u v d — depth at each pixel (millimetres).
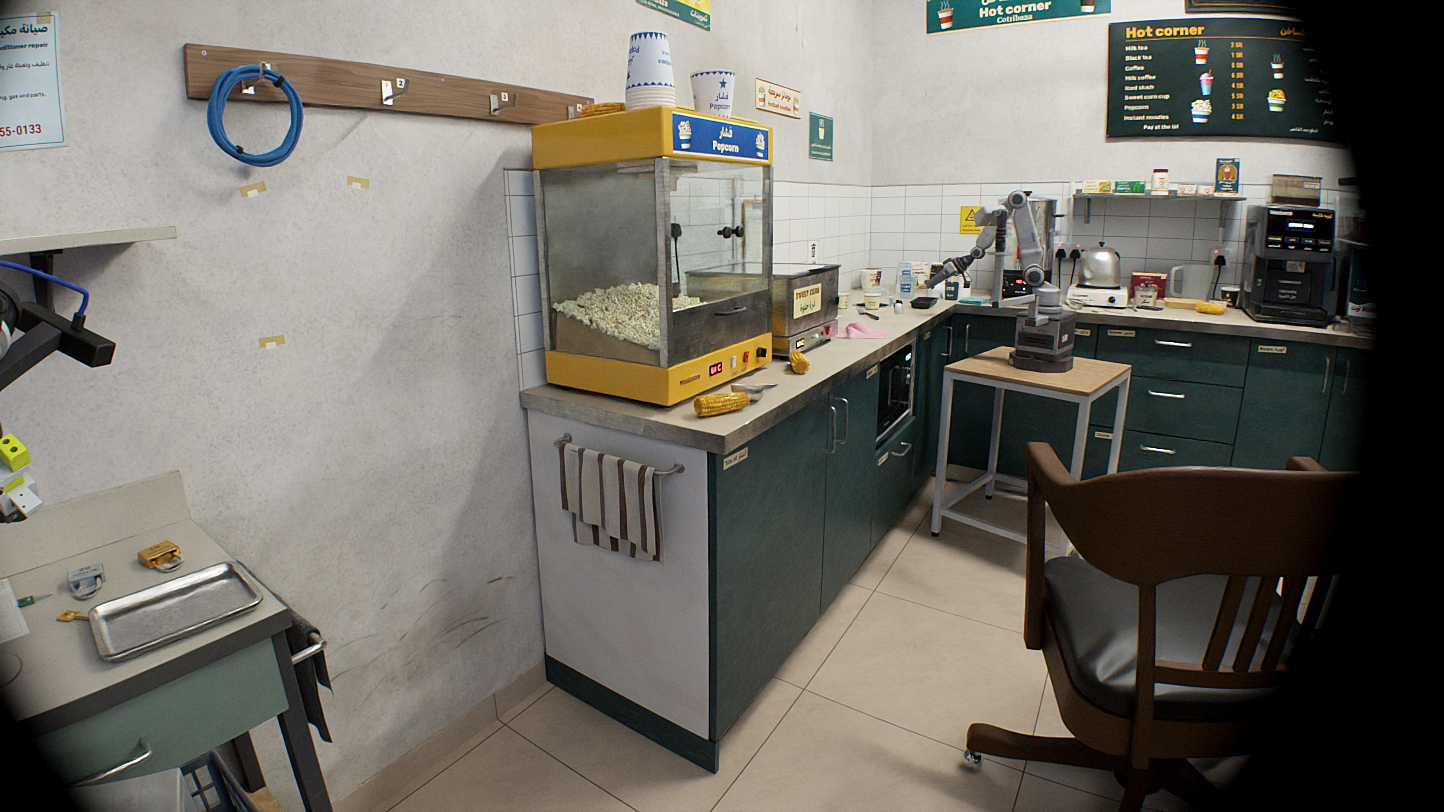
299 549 1227
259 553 1163
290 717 819
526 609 1756
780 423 1560
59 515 879
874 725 1617
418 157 1356
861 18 3302
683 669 1489
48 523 866
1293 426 2147
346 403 1283
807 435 1705
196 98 994
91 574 818
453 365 1484
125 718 639
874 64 3480
